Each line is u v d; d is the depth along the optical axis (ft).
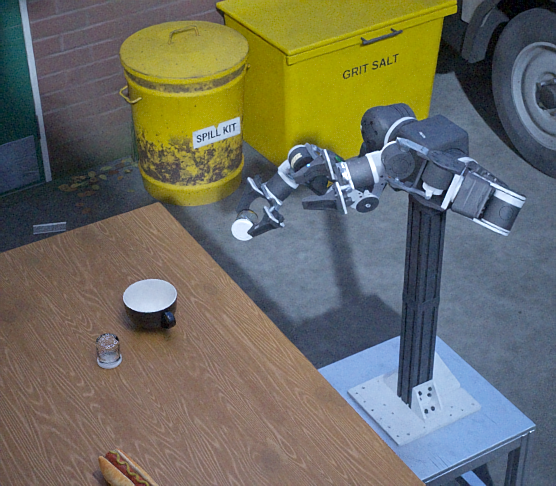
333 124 15.154
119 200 14.935
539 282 13.448
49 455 7.728
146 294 8.900
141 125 14.377
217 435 7.858
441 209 7.302
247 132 15.889
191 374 8.352
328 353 12.496
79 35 14.522
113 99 15.255
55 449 7.771
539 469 11.111
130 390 8.225
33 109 14.675
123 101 15.357
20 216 14.666
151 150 14.483
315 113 14.867
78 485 7.511
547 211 14.613
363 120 8.619
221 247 14.080
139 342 8.643
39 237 14.292
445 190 7.416
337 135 15.304
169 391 8.212
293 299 13.251
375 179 7.305
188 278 9.264
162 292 8.883
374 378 9.811
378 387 9.722
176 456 7.706
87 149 15.405
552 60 14.487
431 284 8.851
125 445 7.793
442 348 10.159
